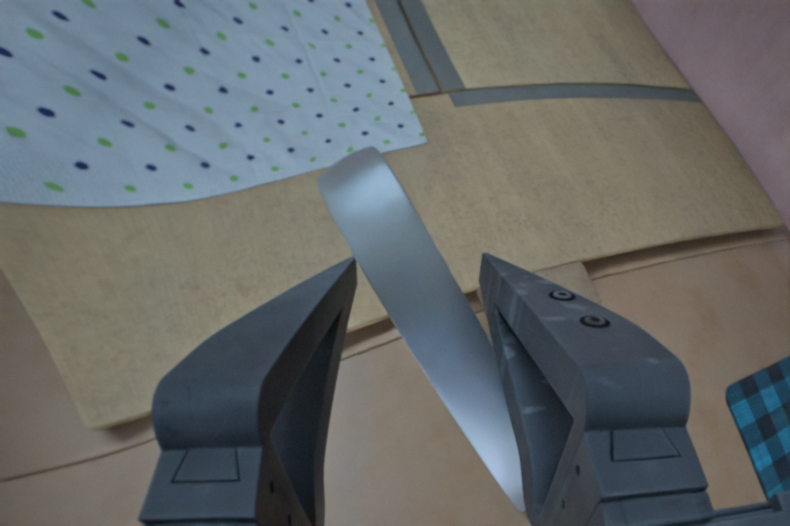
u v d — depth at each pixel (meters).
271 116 0.273
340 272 0.110
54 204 0.221
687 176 0.396
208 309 0.238
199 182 0.248
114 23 0.253
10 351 0.213
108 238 0.225
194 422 0.060
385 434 0.279
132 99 0.245
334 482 0.263
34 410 0.210
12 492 0.201
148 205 0.236
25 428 0.207
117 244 0.226
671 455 0.082
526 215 0.326
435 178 0.309
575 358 0.081
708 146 0.421
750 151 0.453
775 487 0.369
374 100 0.304
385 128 0.303
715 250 0.405
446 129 0.321
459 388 0.137
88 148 0.232
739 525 0.078
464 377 0.136
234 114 0.264
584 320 0.095
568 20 0.405
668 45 0.468
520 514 0.297
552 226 0.332
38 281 0.211
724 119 0.459
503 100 0.346
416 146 0.309
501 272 0.118
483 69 0.348
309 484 0.098
